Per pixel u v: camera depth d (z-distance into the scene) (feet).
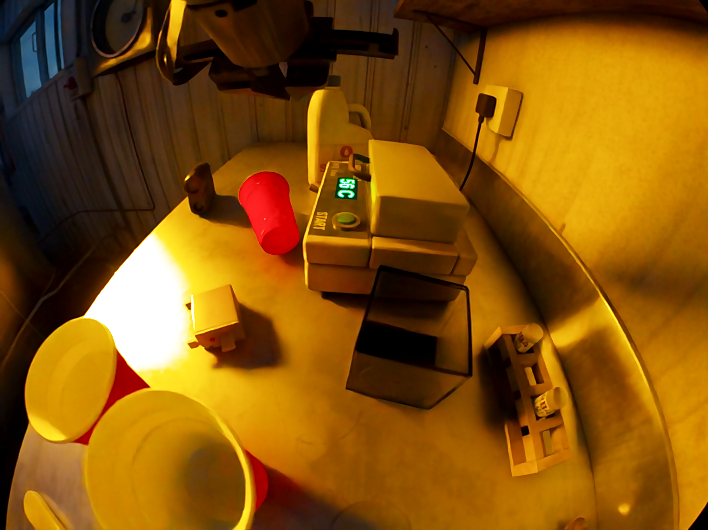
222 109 2.195
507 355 0.587
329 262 0.759
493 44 1.063
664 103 0.190
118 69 1.597
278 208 0.969
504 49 0.967
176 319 0.749
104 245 3.739
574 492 0.287
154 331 0.700
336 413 0.571
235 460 0.448
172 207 3.079
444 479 0.424
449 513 0.352
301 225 1.205
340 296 0.878
